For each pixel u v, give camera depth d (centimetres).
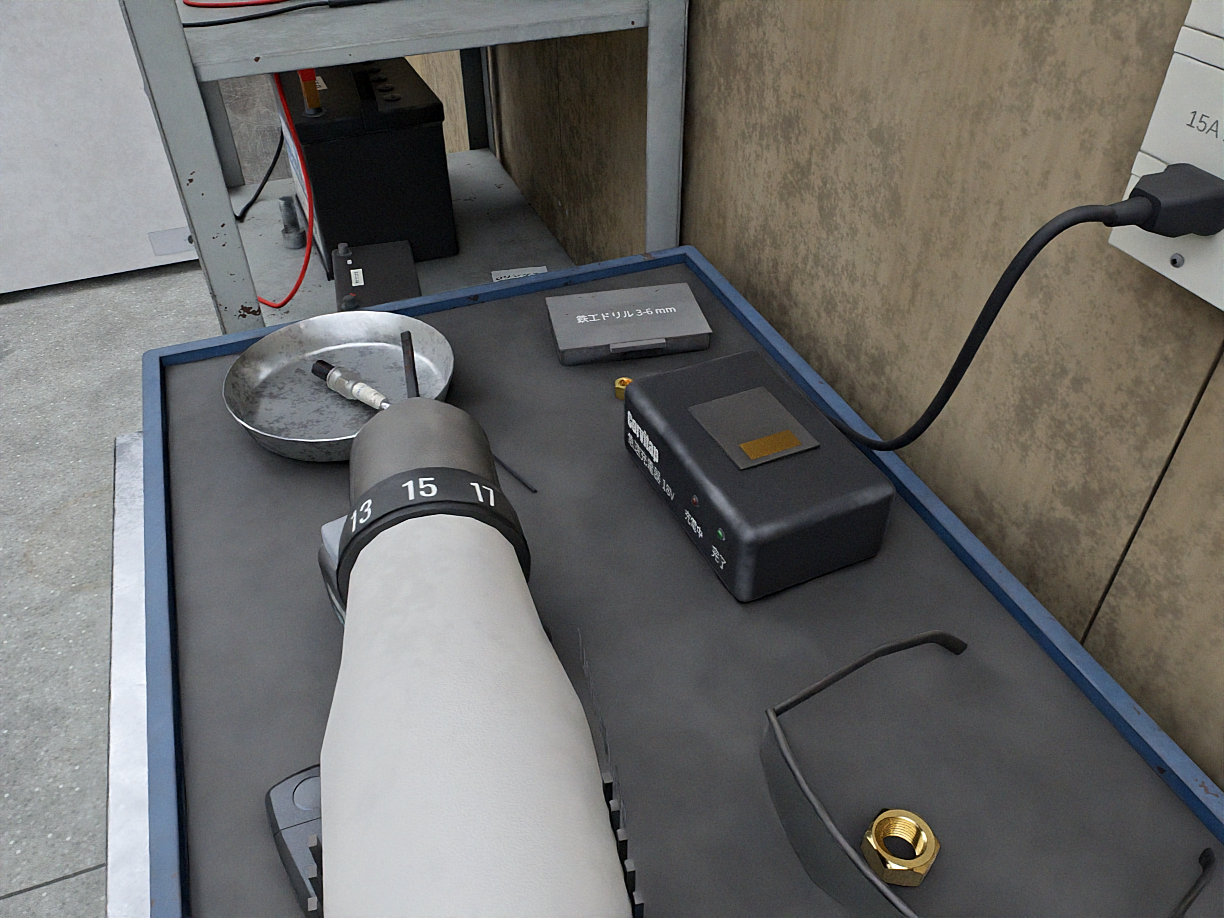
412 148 113.1
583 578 52.4
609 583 52.1
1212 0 33.5
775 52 68.2
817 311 71.5
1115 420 46.9
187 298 253.6
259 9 76.8
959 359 39.7
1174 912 35.0
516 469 59.6
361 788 18.0
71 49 221.4
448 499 24.1
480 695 18.9
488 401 65.1
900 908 34.2
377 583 22.4
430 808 17.0
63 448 204.9
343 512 56.6
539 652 21.0
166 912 37.5
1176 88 35.6
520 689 19.3
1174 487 44.5
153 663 47.0
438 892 15.8
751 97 73.0
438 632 20.3
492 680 19.3
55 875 131.9
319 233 115.5
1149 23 39.9
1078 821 41.2
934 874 39.4
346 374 62.8
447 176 117.0
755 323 70.9
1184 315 41.8
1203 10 33.9
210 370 68.2
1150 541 46.7
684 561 53.4
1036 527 54.3
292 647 48.8
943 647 48.6
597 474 59.2
